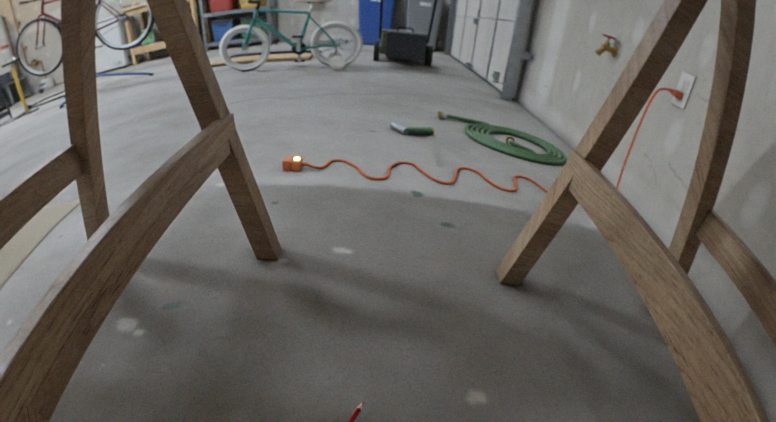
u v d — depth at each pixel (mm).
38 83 3896
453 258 712
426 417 513
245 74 2023
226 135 485
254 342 583
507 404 526
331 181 897
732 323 599
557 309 643
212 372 552
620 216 365
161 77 2351
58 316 248
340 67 1999
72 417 511
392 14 3055
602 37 830
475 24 2183
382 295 644
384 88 1659
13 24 2839
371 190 869
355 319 611
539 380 550
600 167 440
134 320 617
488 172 987
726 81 241
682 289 275
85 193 571
